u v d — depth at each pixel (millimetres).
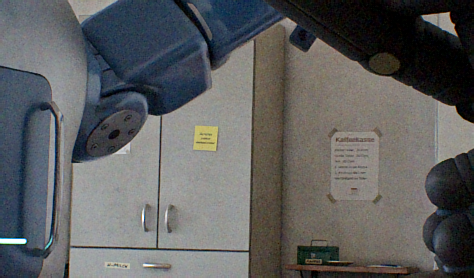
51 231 921
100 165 4543
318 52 4759
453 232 372
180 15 1129
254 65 4376
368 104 4665
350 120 4684
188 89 1163
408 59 440
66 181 984
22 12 930
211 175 4380
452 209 357
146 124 4493
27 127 924
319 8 421
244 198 4325
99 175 4540
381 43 433
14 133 910
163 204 4435
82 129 1074
